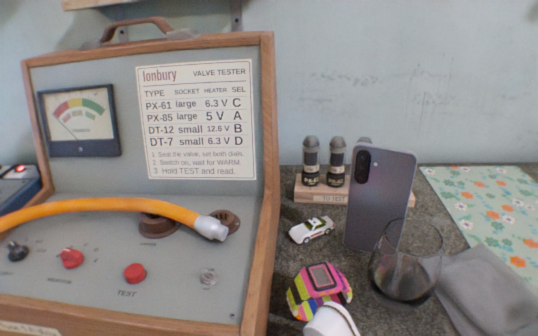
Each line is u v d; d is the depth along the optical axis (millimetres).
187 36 368
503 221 472
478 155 642
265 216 367
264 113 377
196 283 297
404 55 546
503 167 621
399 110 602
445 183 580
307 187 551
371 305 364
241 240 348
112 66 380
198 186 423
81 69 384
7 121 645
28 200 458
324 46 548
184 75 376
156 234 358
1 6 518
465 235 453
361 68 564
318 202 548
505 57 532
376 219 408
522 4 483
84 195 438
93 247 342
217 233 333
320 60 561
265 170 398
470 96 576
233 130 393
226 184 419
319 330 245
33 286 290
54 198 434
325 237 474
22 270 309
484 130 611
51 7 518
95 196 435
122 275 306
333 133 634
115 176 431
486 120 599
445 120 606
